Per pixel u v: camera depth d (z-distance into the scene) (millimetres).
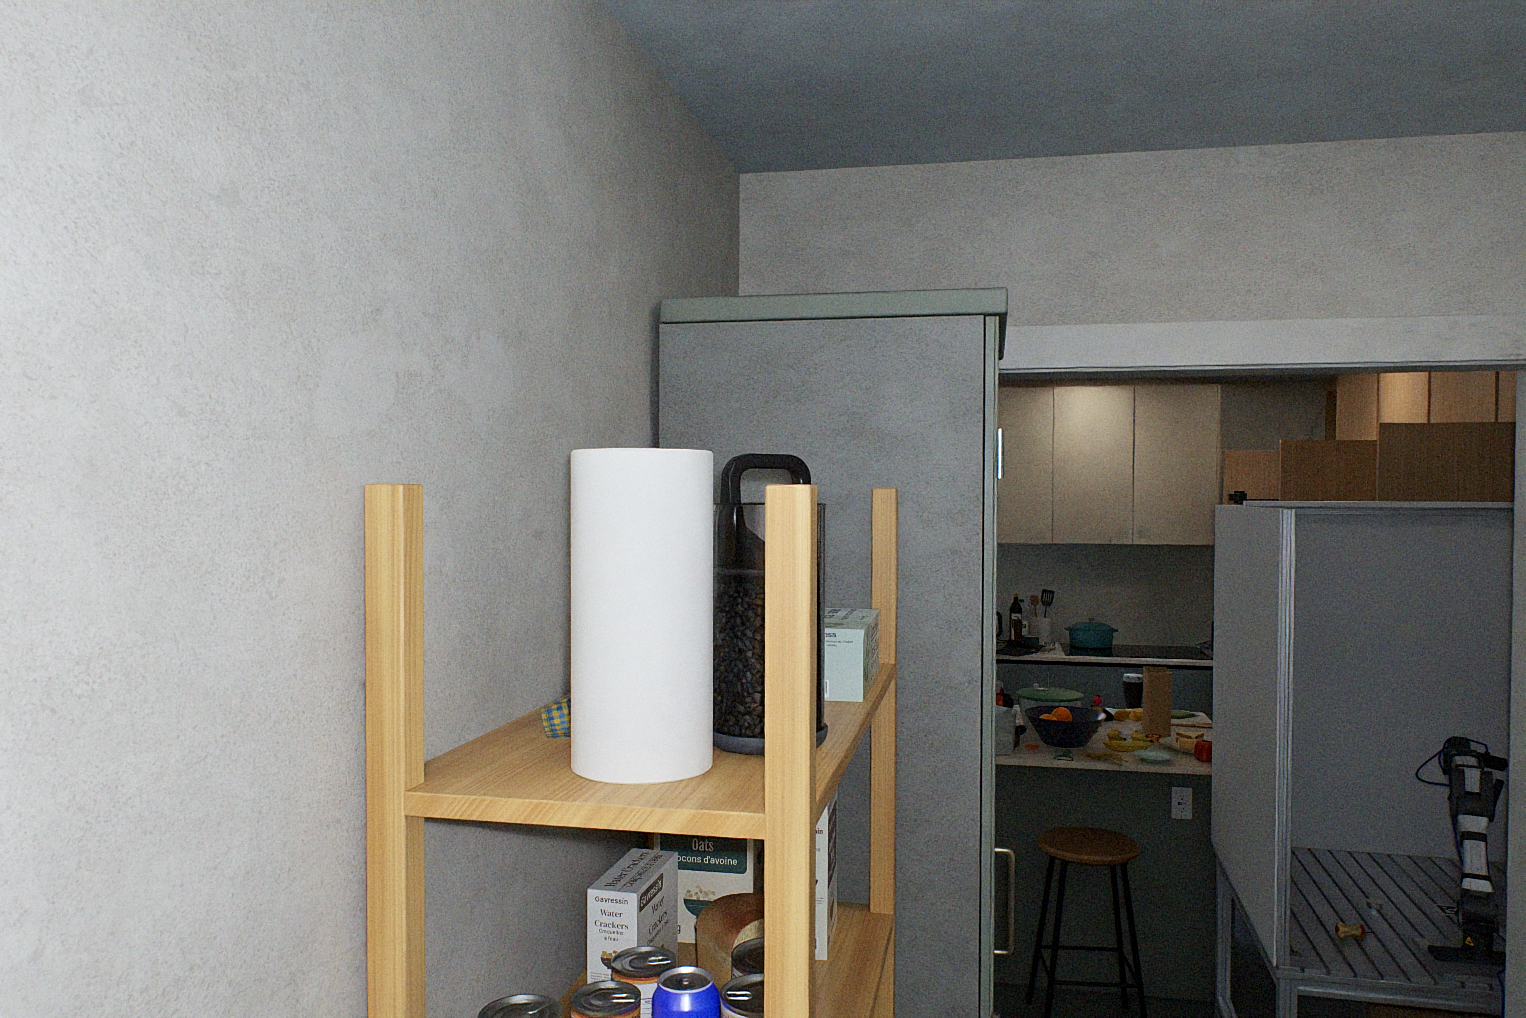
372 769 896
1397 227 2031
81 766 636
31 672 603
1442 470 3448
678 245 1835
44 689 611
